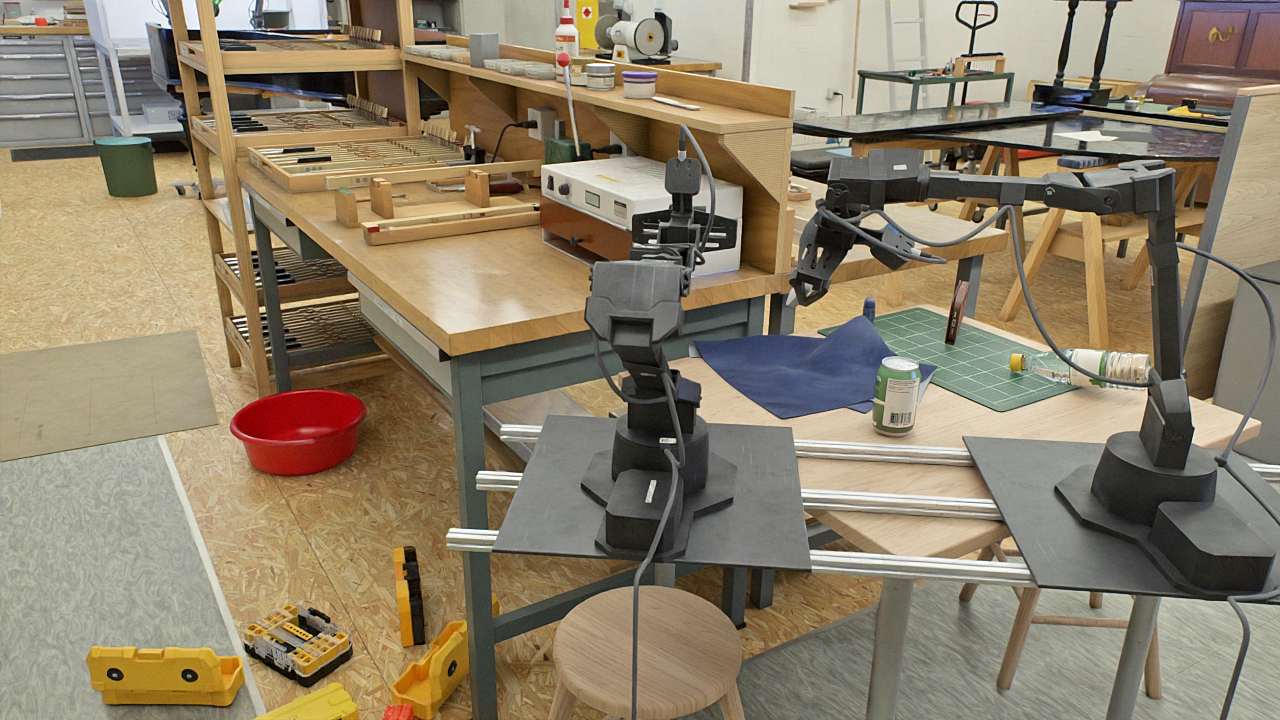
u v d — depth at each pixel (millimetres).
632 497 1154
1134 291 4668
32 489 2782
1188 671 2122
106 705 1981
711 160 1997
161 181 6713
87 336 3917
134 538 2549
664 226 1297
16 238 5269
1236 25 5897
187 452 2999
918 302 4475
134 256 4992
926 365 1735
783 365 1755
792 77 7303
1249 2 6060
